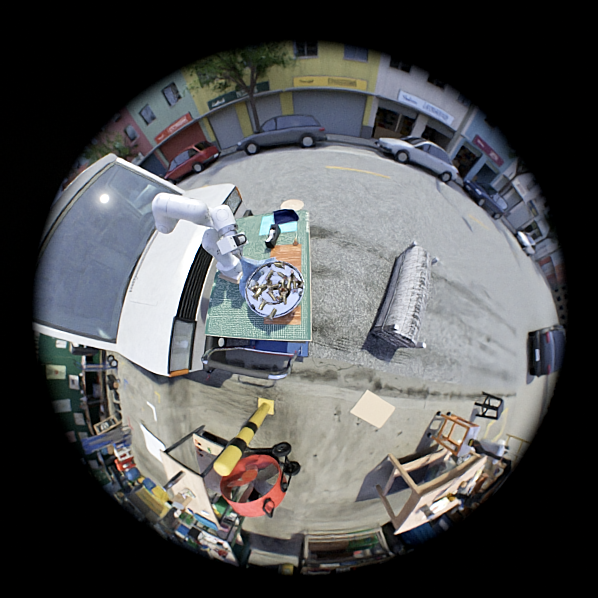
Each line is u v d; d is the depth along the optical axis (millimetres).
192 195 746
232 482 550
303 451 1001
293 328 584
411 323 909
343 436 1029
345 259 1567
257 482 576
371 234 1664
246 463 829
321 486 800
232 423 1125
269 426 1113
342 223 1741
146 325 469
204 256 737
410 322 914
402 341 1019
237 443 529
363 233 1673
